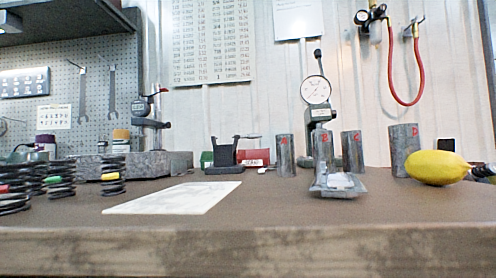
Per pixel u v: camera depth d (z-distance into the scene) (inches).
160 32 36.98
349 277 5.41
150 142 36.37
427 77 31.95
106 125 35.13
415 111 31.62
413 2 32.83
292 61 34.42
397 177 12.86
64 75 36.60
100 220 7.06
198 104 35.80
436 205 6.78
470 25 31.08
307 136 26.14
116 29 34.78
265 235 5.71
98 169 18.38
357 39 32.72
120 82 35.31
